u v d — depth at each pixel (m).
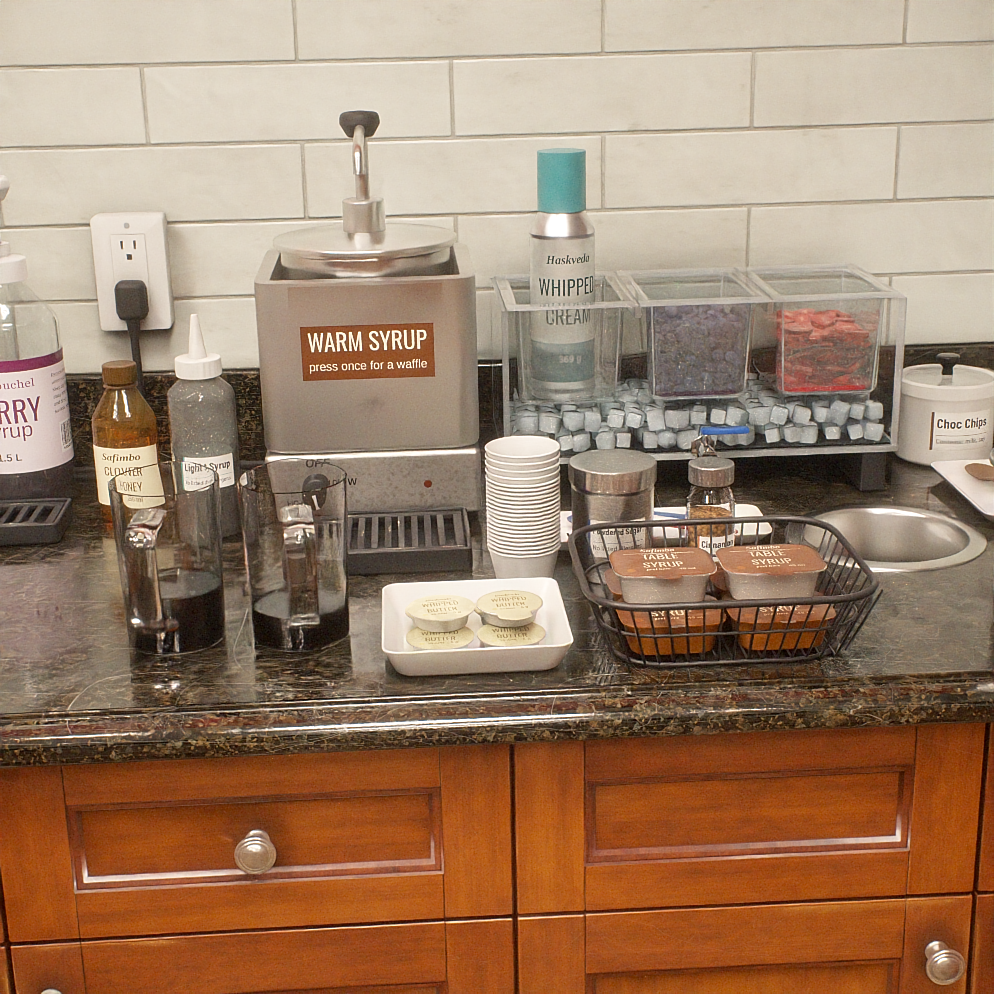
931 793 1.228
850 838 1.244
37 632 1.302
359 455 1.503
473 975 1.253
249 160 1.653
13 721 1.158
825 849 1.240
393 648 1.225
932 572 1.387
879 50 1.658
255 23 1.613
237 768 1.187
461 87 1.644
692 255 1.711
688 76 1.654
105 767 1.181
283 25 1.615
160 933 1.226
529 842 1.221
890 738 1.212
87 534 1.529
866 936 1.264
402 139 1.658
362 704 1.171
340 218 1.678
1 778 1.178
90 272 1.678
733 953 1.261
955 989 1.283
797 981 1.281
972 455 1.663
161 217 1.638
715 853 1.236
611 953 1.255
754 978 1.278
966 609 1.306
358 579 1.400
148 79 1.623
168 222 1.669
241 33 1.615
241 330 1.706
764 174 1.689
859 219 1.710
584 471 1.351
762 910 1.251
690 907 1.250
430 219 1.683
